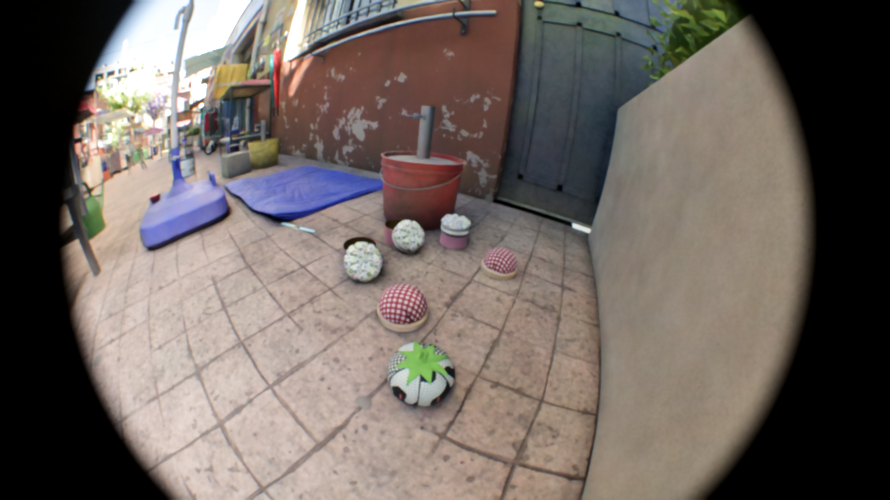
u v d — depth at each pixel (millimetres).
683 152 174
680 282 150
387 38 1004
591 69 678
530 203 1036
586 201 894
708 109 101
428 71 976
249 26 1912
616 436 126
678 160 190
